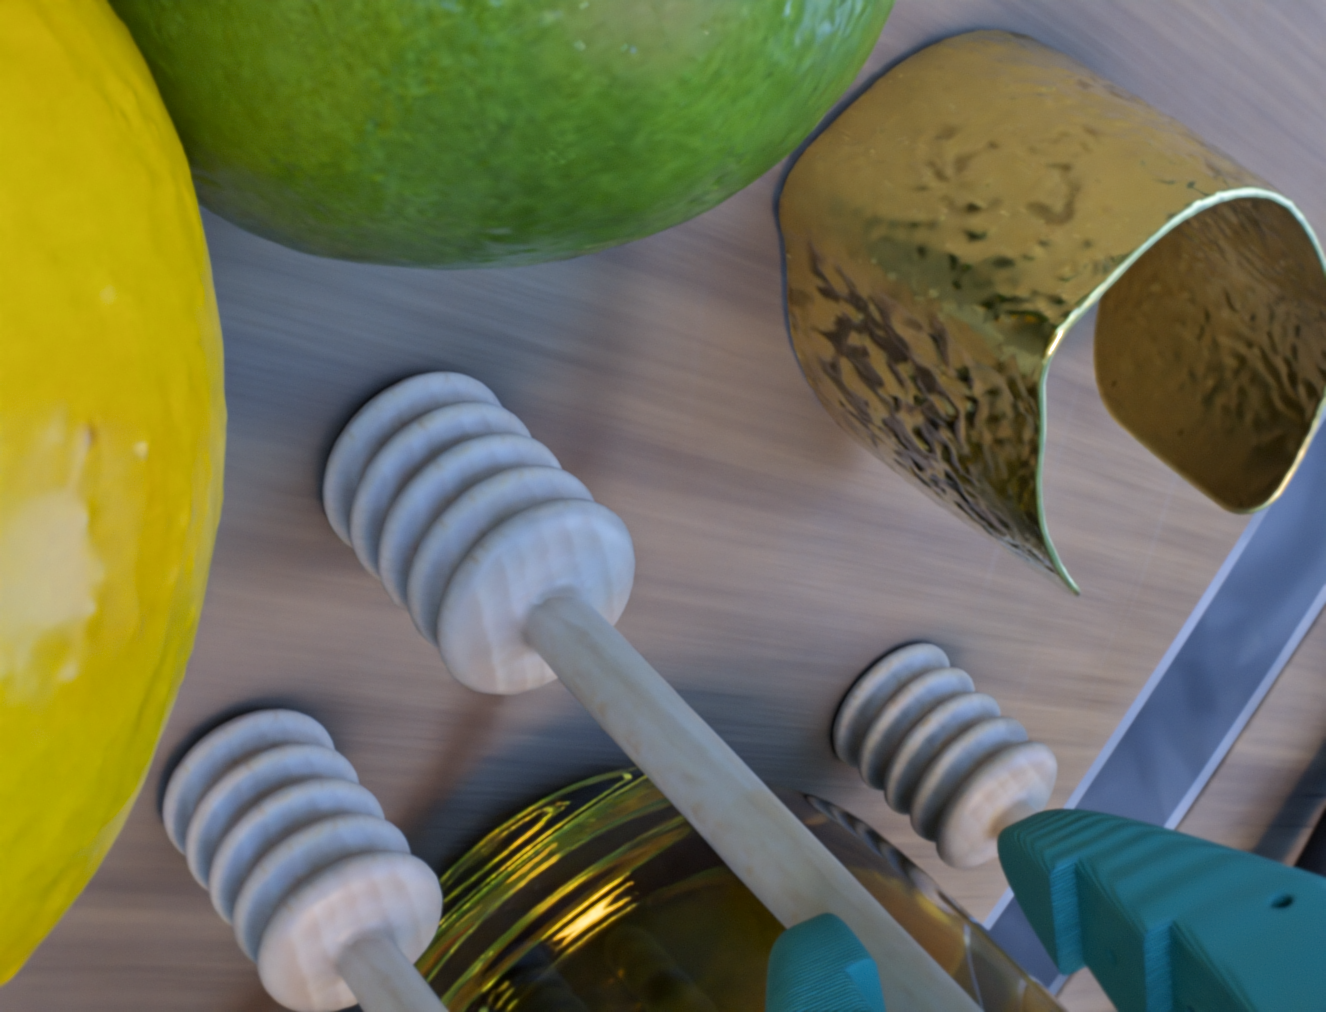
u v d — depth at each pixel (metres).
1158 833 0.133
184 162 0.105
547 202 0.112
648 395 0.209
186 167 0.105
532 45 0.102
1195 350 0.235
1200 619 0.363
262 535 0.187
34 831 0.086
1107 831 0.135
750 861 0.152
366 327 0.181
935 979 0.142
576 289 0.194
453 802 0.227
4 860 0.085
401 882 0.185
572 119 0.106
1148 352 0.240
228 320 0.171
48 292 0.085
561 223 0.115
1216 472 0.230
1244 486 0.226
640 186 0.112
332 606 0.198
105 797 0.092
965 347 0.186
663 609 0.231
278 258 0.171
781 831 0.153
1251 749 0.365
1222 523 0.305
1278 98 0.250
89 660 0.087
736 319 0.211
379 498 0.180
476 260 0.121
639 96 0.105
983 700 0.260
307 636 0.198
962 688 0.264
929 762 0.255
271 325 0.174
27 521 0.083
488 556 0.169
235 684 0.196
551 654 0.170
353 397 0.185
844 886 0.149
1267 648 0.353
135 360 0.091
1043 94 0.194
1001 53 0.201
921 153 0.193
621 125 0.107
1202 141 0.193
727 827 0.154
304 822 0.188
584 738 0.235
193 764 0.193
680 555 0.227
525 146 0.107
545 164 0.108
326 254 0.126
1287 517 0.354
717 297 0.207
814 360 0.214
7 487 0.082
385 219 0.114
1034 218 0.184
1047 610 0.285
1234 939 0.121
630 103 0.106
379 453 0.180
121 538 0.089
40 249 0.085
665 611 0.231
